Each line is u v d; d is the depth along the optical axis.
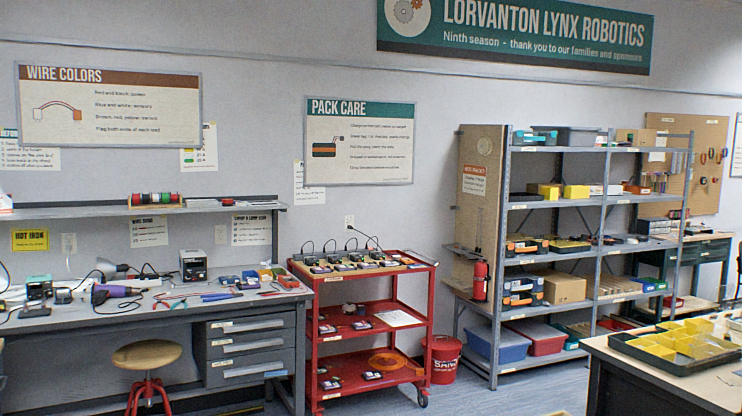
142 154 3.066
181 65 3.090
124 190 3.051
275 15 3.277
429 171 3.894
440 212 3.982
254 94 3.288
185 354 3.324
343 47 3.489
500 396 3.695
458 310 4.176
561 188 4.181
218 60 3.172
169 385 3.270
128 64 2.973
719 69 5.109
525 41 4.089
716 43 5.040
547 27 4.161
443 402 3.593
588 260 4.708
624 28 4.509
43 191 2.883
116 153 3.008
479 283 3.674
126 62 2.968
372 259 3.537
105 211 2.819
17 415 2.918
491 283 3.690
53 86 2.832
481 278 3.668
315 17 3.384
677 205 5.080
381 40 3.581
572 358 4.343
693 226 4.892
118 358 2.679
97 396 3.139
